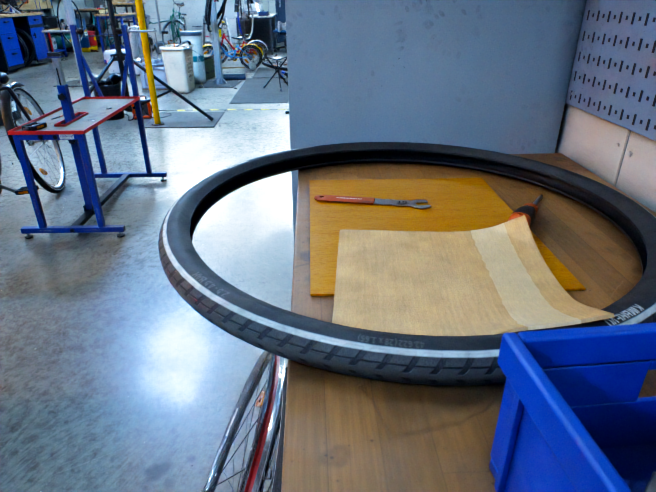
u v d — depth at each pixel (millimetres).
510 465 331
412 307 550
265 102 5981
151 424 1520
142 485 1332
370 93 1073
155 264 2420
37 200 2586
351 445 388
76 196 3234
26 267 2395
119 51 4691
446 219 767
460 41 1032
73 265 2412
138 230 2768
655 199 831
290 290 2206
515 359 303
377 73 1055
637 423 360
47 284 2254
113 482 1340
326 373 461
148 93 6580
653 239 629
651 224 662
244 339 484
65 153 4108
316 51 1031
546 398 269
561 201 841
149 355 1811
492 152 961
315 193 868
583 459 237
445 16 1010
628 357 329
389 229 735
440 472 366
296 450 383
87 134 4663
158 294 2178
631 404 350
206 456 1415
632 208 713
